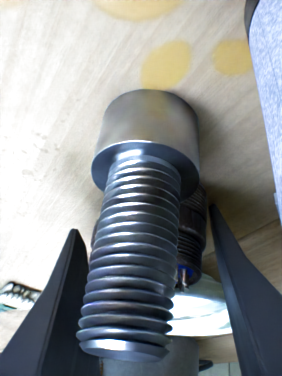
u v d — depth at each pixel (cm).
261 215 13.6
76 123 10.4
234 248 10.4
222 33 7.5
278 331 7.9
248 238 15.4
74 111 10.0
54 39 8.1
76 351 10.9
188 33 7.6
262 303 8.6
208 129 10.1
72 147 11.4
